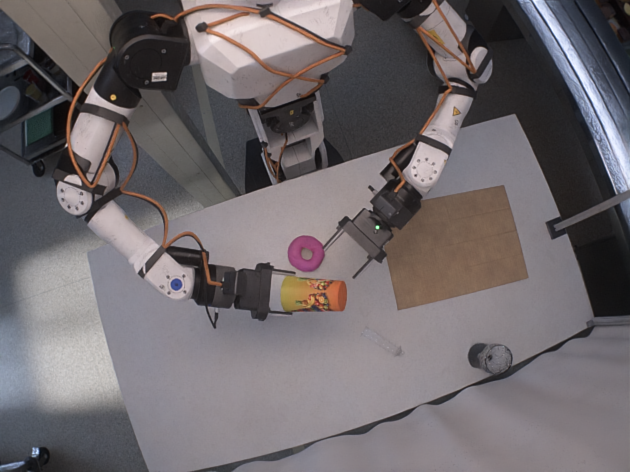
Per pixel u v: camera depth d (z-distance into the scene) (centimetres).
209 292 80.3
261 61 60.1
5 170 206.8
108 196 73.2
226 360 114.1
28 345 187.2
